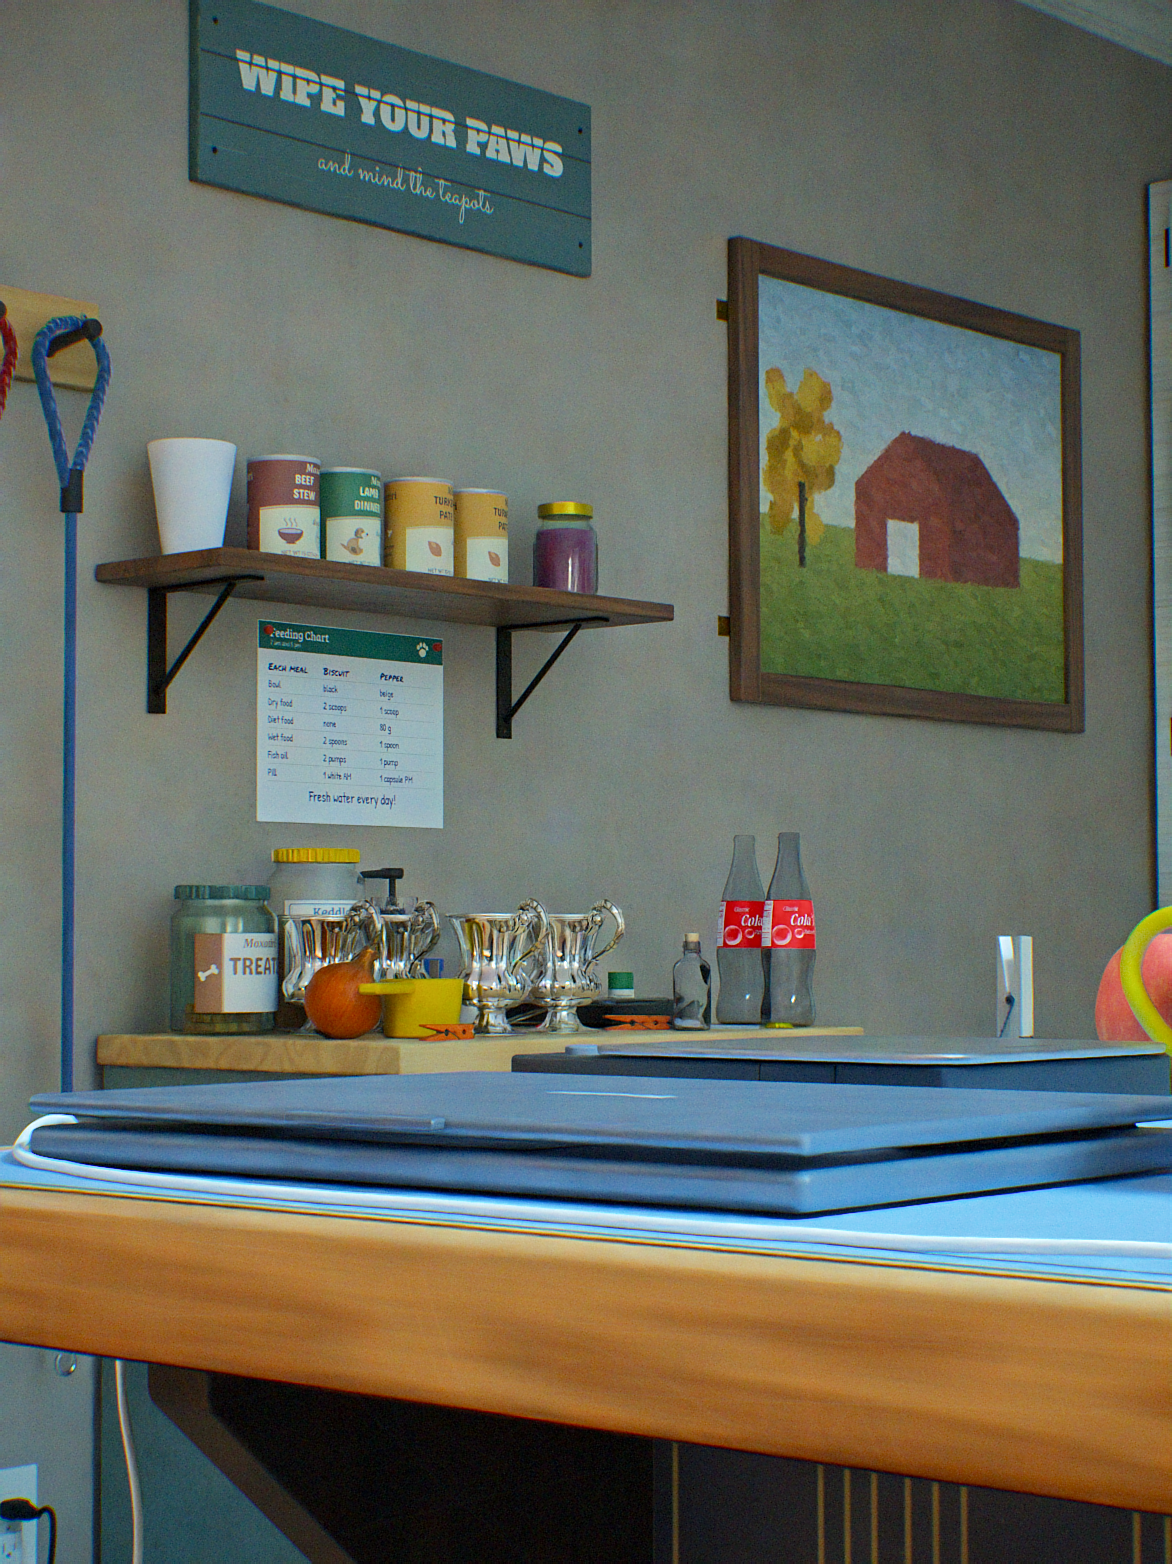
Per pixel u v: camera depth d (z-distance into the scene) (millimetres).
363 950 2778
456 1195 816
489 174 3409
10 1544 2851
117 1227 805
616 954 3550
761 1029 3062
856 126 3974
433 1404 728
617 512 3581
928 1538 1005
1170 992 1311
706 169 3733
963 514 4107
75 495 2880
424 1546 1001
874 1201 761
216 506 2950
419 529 3131
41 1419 2893
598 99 3583
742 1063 1120
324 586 3017
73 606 2879
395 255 3315
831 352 3894
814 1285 642
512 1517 1033
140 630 3022
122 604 3006
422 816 3311
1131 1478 586
